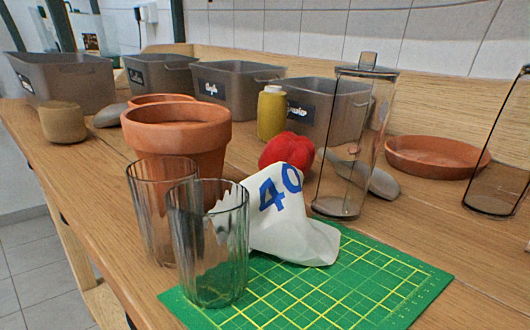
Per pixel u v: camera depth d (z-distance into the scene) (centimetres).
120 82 114.6
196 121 45.7
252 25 100.0
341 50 80.2
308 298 30.8
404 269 34.7
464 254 37.7
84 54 96.5
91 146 66.0
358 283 32.7
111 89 85.7
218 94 83.7
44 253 188.8
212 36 116.5
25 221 217.2
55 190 49.5
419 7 64.8
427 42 65.5
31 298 159.0
